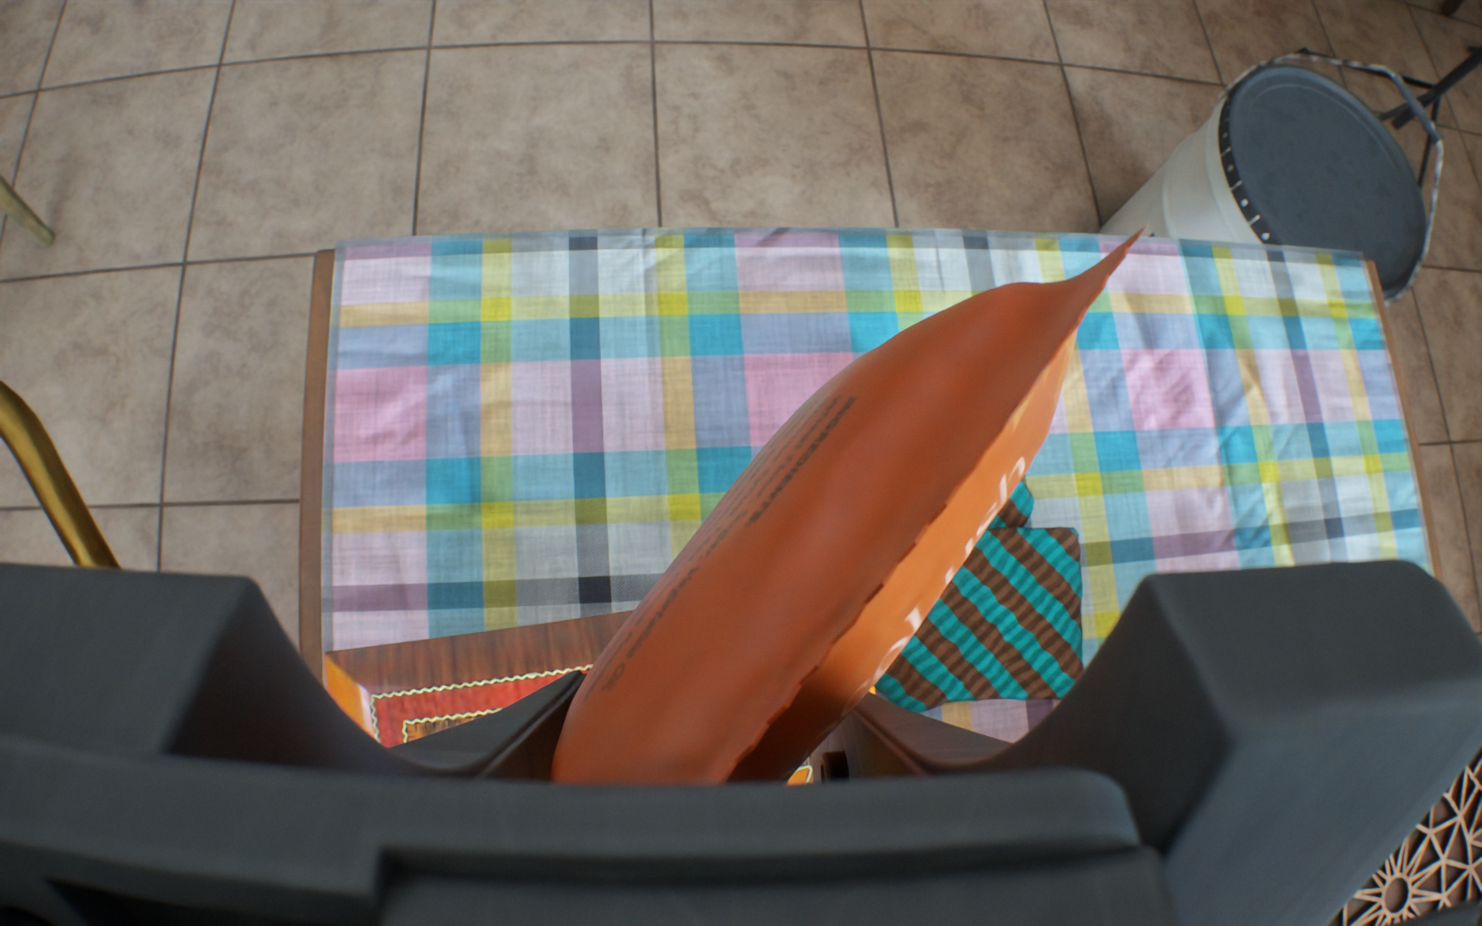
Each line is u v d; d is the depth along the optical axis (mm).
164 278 1199
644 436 424
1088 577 439
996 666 410
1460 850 335
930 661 404
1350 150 1083
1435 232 1600
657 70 1400
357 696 266
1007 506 428
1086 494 450
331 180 1275
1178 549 450
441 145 1314
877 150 1420
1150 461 460
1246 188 1017
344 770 54
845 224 1377
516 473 411
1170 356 478
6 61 1242
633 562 409
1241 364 485
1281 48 1649
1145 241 494
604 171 1341
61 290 1168
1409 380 1488
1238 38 1632
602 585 404
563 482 413
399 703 267
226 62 1299
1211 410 474
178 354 1176
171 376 1167
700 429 429
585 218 1317
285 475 1161
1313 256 515
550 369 425
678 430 427
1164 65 1573
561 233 443
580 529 409
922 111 1453
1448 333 1537
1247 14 1658
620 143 1357
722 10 1448
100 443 1126
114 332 1167
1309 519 467
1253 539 458
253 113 1284
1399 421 495
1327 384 492
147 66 1278
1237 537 457
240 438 1163
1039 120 1487
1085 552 442
